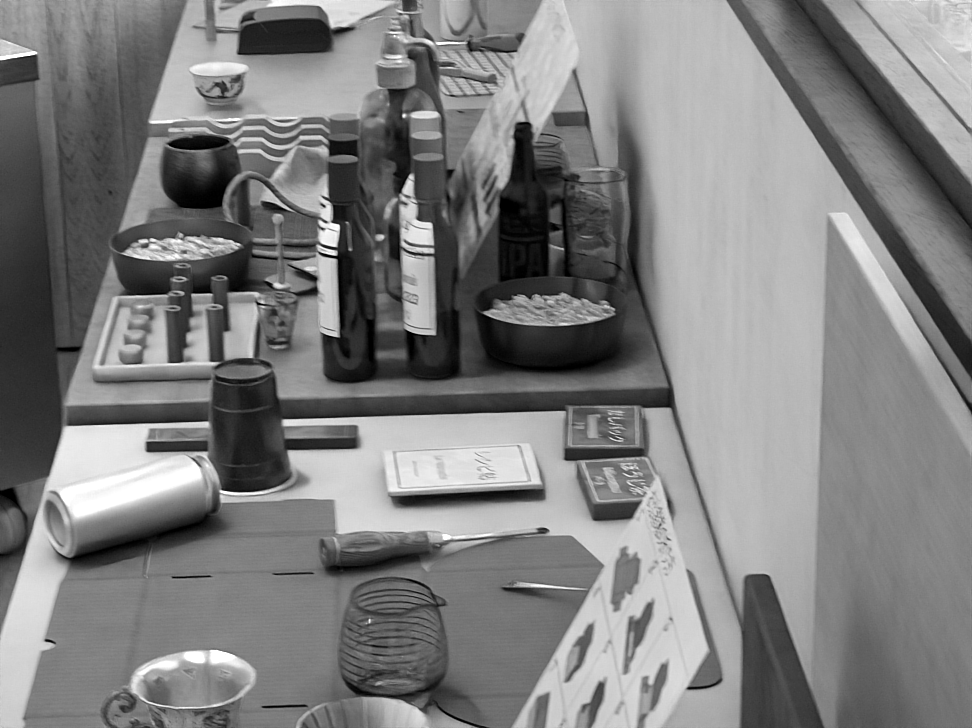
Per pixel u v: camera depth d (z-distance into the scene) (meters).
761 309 2.012
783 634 1.323
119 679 2.069
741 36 2.079
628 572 1.825
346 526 2.362
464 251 2.979
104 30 4.898
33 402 4.094
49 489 2.457
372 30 4.177
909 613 1.240
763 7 1.952
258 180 3.407
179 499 2.318
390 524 2.365
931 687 1.193
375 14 4.294
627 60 3.064
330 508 2.395
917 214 1.427
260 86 3.824
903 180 1.493
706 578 2.242
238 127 3.583
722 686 2.047
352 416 2.640
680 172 2.543
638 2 2.911
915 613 1.225
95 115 4.956
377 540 2.261
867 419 1.335
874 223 1.470
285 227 3.189
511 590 2.218
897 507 1.262
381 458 2.519
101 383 2.676
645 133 2.877
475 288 2.957
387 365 2.715
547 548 2.301
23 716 2.012
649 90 2.819
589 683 1.796
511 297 2.802
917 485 1.212
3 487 4.102
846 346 1.391
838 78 1.733
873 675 1.340
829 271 1.437
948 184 1.460
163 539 2.334
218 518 2.377
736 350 2.167
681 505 2.396
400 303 2.910
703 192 2.361
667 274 2.691
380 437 2.572
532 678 2.059
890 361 1.268
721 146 2.224
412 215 2.706
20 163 3.961
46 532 2.305
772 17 1.918
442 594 2.212
